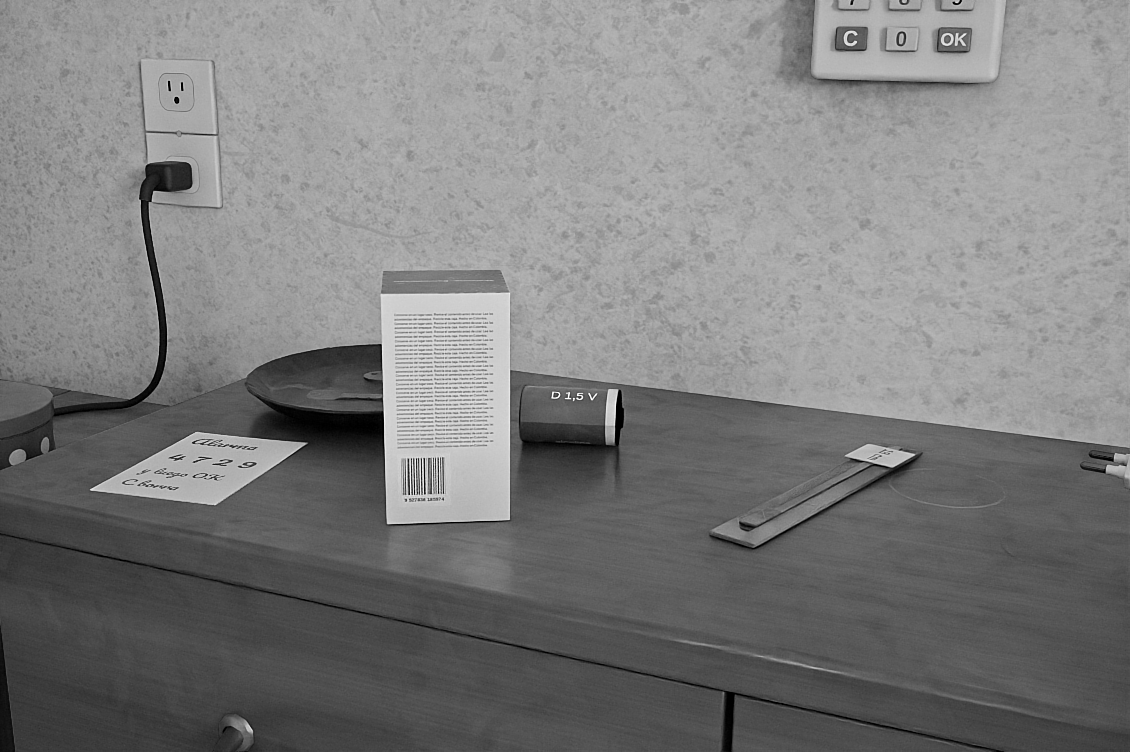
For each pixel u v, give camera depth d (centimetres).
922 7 73.1
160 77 98.0
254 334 101.3
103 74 101.0
